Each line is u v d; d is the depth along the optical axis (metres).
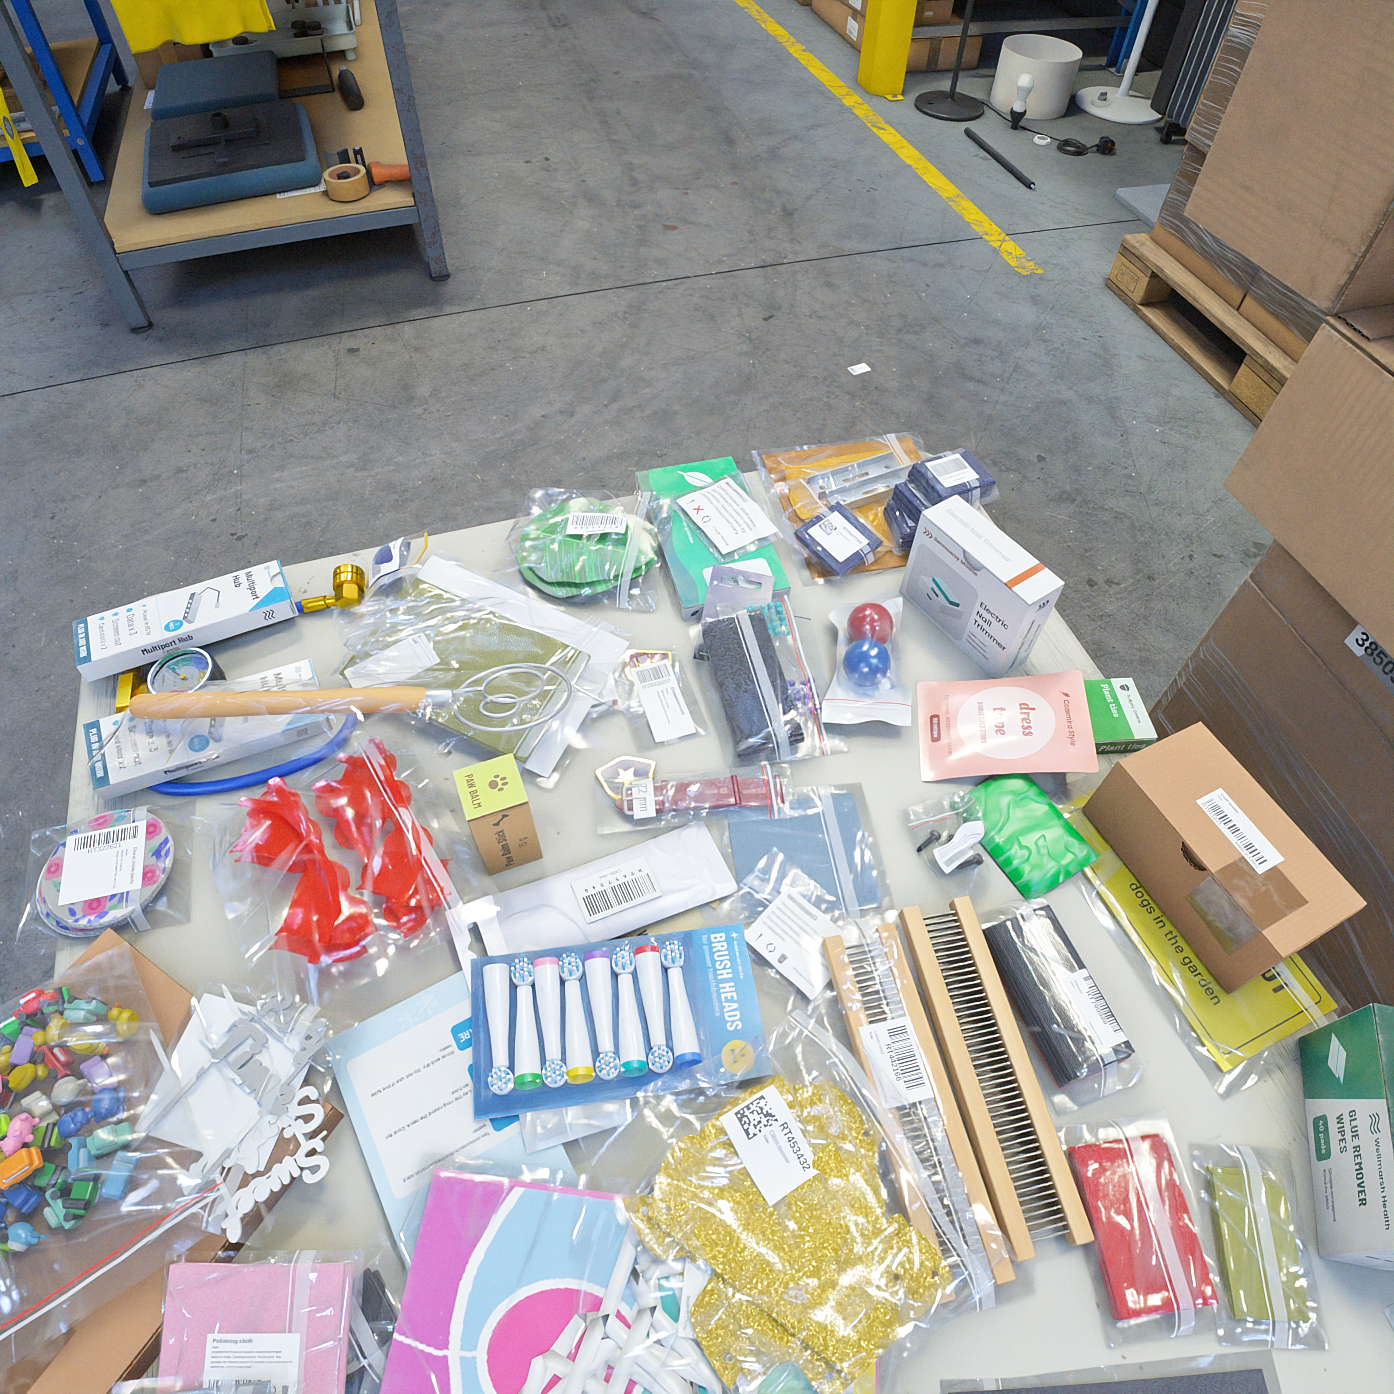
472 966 0.530
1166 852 0.549
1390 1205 0.417
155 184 2.102
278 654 0.685
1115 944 0.563
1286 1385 0.424
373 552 0.750
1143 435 2.049
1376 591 0.634
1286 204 0.617
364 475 1.909
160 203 2.113
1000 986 0.525
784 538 0.769
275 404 2.050
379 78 2.667
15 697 1.553
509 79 3.216
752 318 2.289
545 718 0.558
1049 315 2.338
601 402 2.070
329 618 0.707
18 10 2.295
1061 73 2.994
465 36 3.489
